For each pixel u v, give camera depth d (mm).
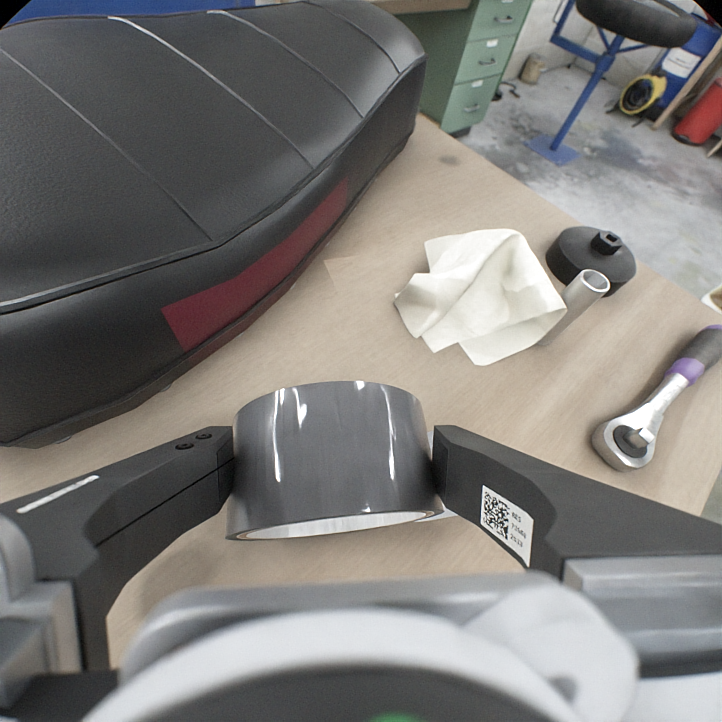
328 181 245
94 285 140
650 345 297
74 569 52
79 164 167
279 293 251
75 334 139
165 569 163
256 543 175
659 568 56
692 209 2260
